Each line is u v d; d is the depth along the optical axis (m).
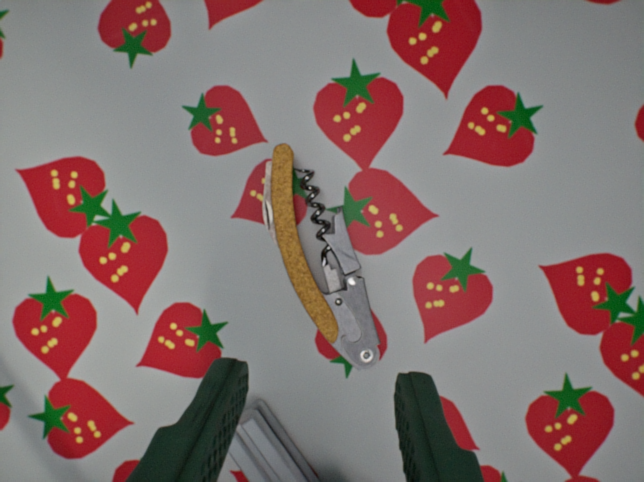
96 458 0.312
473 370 0.302
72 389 0.310
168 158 0.299
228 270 0.302
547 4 0.287
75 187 0.302
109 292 0.305
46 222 0.303
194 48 0.294
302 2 0.291
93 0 0.294
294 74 0.294
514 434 0.303
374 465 0.307
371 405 0.305
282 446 0.286
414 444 0.102
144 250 0.303
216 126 0.297
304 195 0.298
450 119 0.293
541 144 0.292
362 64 0.292
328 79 0.293
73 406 0.310
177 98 0.296
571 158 0.292
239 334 0.304
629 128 0.290
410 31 0.290
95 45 0.296
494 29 0.289
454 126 0.293
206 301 0.304
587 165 0.292
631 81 0.288
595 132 0.291
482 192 0.295
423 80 0.292
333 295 0.283
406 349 0.302
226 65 0.294
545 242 0.296
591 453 0.303
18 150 0.301
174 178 0.299
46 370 0.309
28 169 0.302
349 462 0.307
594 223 0.294
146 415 0.309
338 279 0.288
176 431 0.098
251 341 0.304
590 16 0.287
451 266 0.298
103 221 0.302
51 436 0.312
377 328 0.302
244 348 0.305
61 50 0.297
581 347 0.299
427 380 0.126
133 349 0.307
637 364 0.299
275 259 0.301
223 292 0.303
